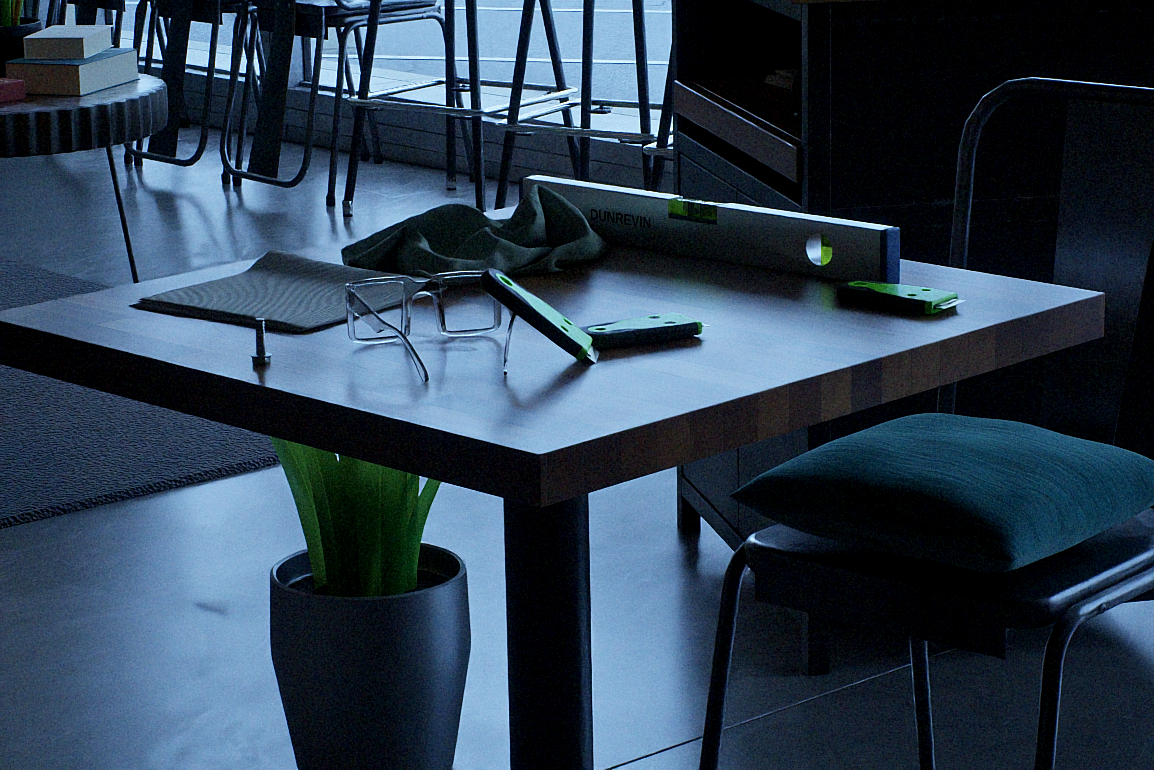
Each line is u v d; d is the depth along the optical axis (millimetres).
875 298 2554
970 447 2860
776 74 4257
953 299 2545
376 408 2252
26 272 6403
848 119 3690
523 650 2641
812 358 2380
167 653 3988
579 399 2266
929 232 3748
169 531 4541
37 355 2539
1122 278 3032
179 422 5133
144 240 6786
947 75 3705
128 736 3685
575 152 7068
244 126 7420
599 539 4459
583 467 2150
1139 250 3019
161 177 7593
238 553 4424
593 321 2524
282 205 7177
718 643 2955
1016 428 2935
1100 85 3049
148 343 2476
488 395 2284
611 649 3971
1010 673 3848
